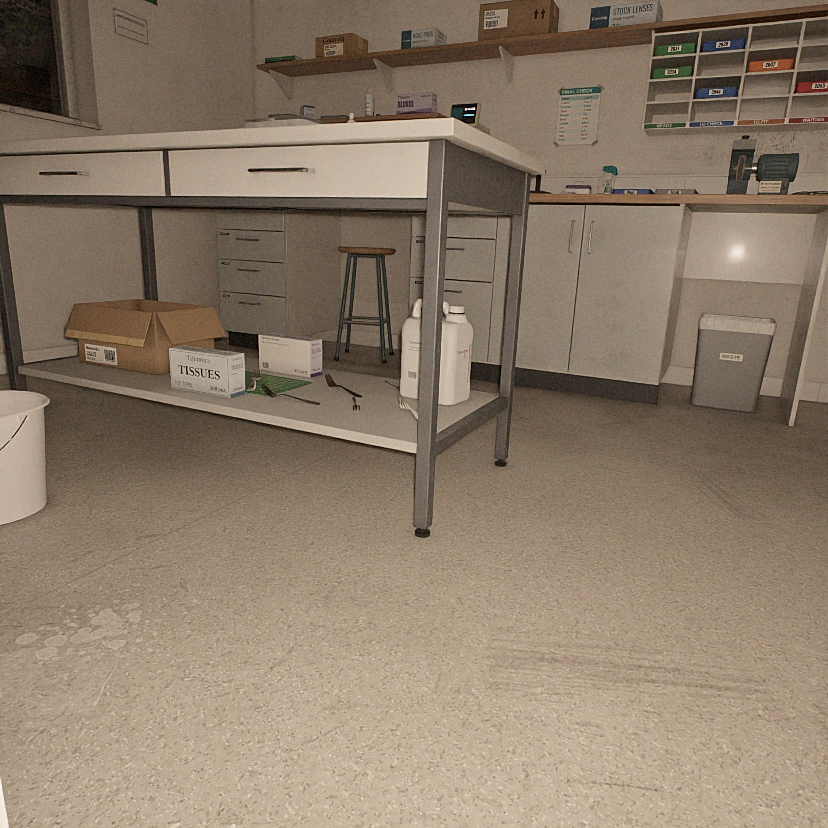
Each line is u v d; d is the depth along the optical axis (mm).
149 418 2294
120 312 1977
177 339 1960
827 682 1015
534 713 921
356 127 1267
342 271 3982
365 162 1312
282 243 3455
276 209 2116
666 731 897
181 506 1568
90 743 834
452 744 857
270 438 2124
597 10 2891
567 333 2861
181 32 3471
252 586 1223
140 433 2120
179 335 1974
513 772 816
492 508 1633
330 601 1184
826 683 1012
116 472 1770
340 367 3350
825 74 2573
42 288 2989
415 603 1189
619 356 2780
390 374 3226
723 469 2003
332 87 3786
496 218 2890
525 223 1760
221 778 789
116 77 3164
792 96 2575
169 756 818
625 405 2782
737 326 2669
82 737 843
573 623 1146
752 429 2481
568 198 2700
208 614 1127
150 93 3354
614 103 3120
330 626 1107
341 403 1734
